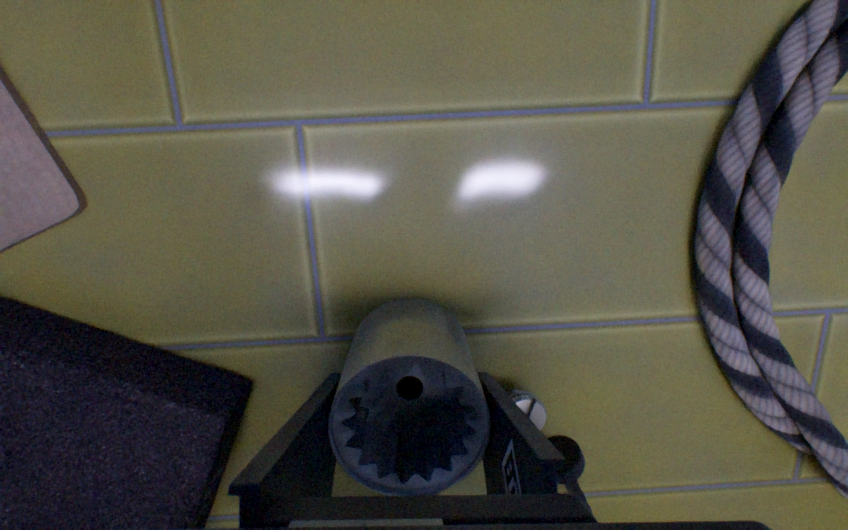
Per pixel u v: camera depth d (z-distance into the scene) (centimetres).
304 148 13.8
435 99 13.5
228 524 17.2
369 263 14.8
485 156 14.0
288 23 12.9
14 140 13.1
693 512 17.8
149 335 15.2
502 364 15.9
